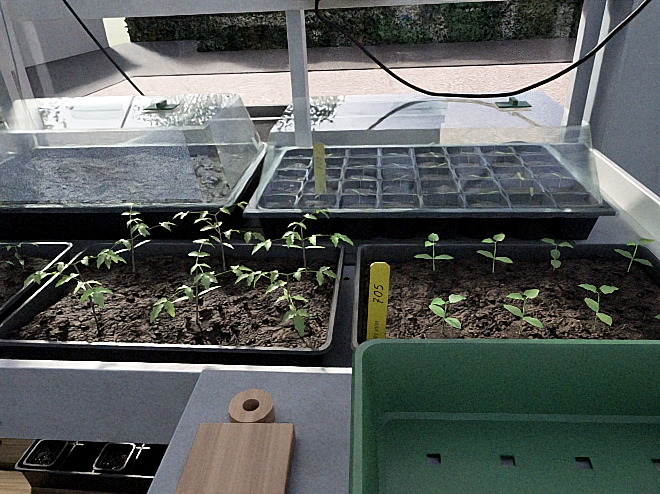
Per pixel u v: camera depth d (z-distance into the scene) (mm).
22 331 535
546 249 628
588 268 603
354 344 472
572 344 294
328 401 336
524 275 601
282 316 550
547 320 512
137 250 683
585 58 740
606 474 274
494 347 297
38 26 9827
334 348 553
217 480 272
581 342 295
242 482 270
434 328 512
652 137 992
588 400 305
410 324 523
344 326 587
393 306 546
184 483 271
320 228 766
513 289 567
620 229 774
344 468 289
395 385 311
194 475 276
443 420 312
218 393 347
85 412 494
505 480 273
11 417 507
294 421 322
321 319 540
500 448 292
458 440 298
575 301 552
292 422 321
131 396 478
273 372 363
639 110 970
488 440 297
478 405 312
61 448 1083
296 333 514
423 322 532
